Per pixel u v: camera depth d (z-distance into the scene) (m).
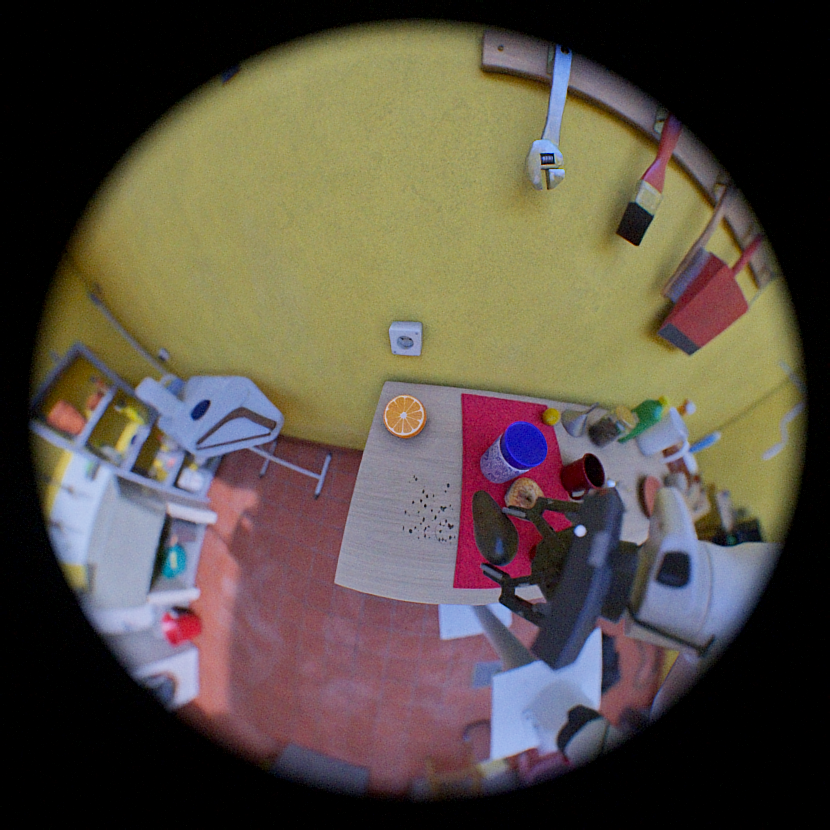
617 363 0.324
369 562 0.269
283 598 0.643
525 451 0.251
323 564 0.826
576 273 0.204
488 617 0.482
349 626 0.603
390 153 0.107
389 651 0.520
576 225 0.140
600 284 0.200
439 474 0.373
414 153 0.107
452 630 0.599
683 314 0.115
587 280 0.205
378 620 0.645
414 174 0.134
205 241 0.153
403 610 0.691
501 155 0.092
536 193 0.124
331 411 0.782
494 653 0.478
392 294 0.318
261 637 0.421
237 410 0.433
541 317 0.301
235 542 0.792
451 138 0.083
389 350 0.448
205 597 0.445
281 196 0.138
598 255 0.161
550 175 0.082
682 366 0.222
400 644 0.553
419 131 0.078
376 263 0.265
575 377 0.409
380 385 0.577
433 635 0.591
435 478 0.368
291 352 0.480
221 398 0.485
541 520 0.155
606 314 0.240
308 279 0.288
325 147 0.086
